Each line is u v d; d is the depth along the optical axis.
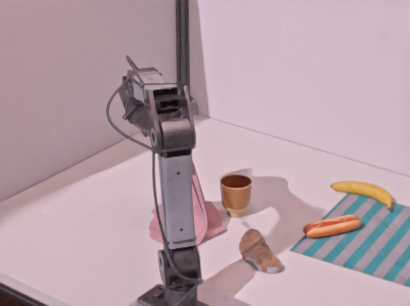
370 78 2.453
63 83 2.433
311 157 2.595
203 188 2.427
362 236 2.204
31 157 2.410
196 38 2.767
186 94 1.789
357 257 2.119
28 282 2.030
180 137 1.766
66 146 2.509
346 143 2.575
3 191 2.360
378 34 2.392
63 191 2.413
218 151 2.631
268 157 2.595
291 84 2.616
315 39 2.514
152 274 2.058
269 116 2.705
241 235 2.210
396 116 2.447
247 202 2.266
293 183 2.453
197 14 2.732
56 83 2.412
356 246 2.163
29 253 2.138
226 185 2.301
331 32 2.476
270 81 2.657
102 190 2.418
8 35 2.232
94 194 2.398
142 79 1.920
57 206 2.340
